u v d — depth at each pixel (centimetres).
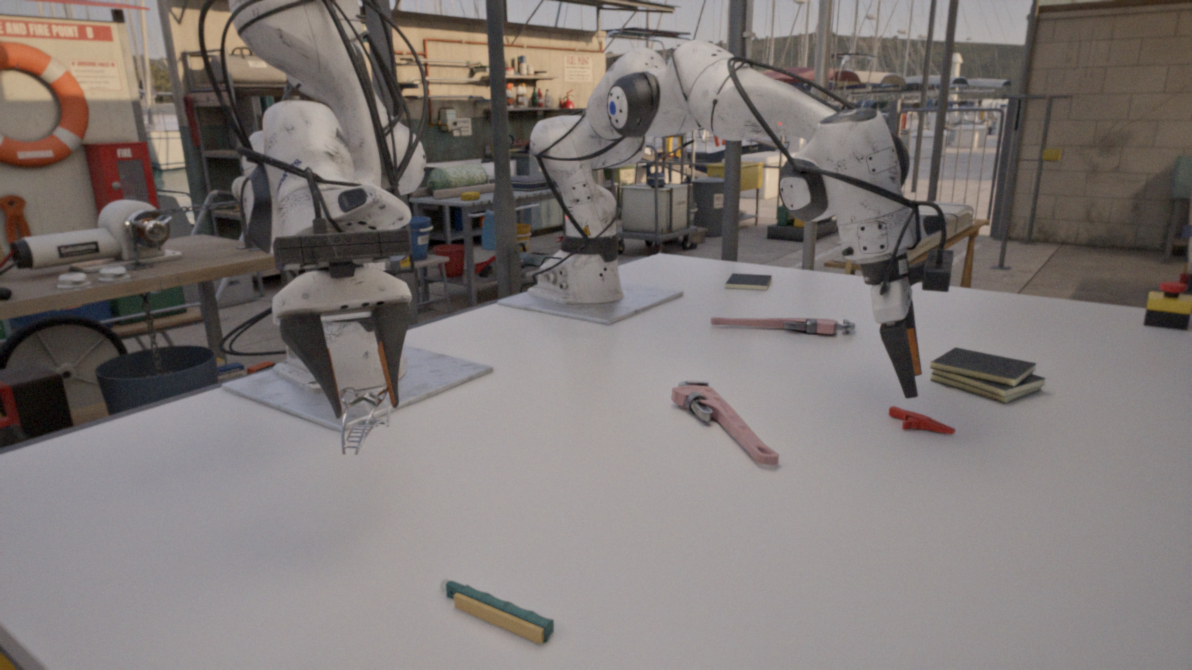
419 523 81.4
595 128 149.0
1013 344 137.3
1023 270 620.0
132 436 104.2
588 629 64.6
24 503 86.8
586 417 108.2
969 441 98.8
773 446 98.3
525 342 142.8
